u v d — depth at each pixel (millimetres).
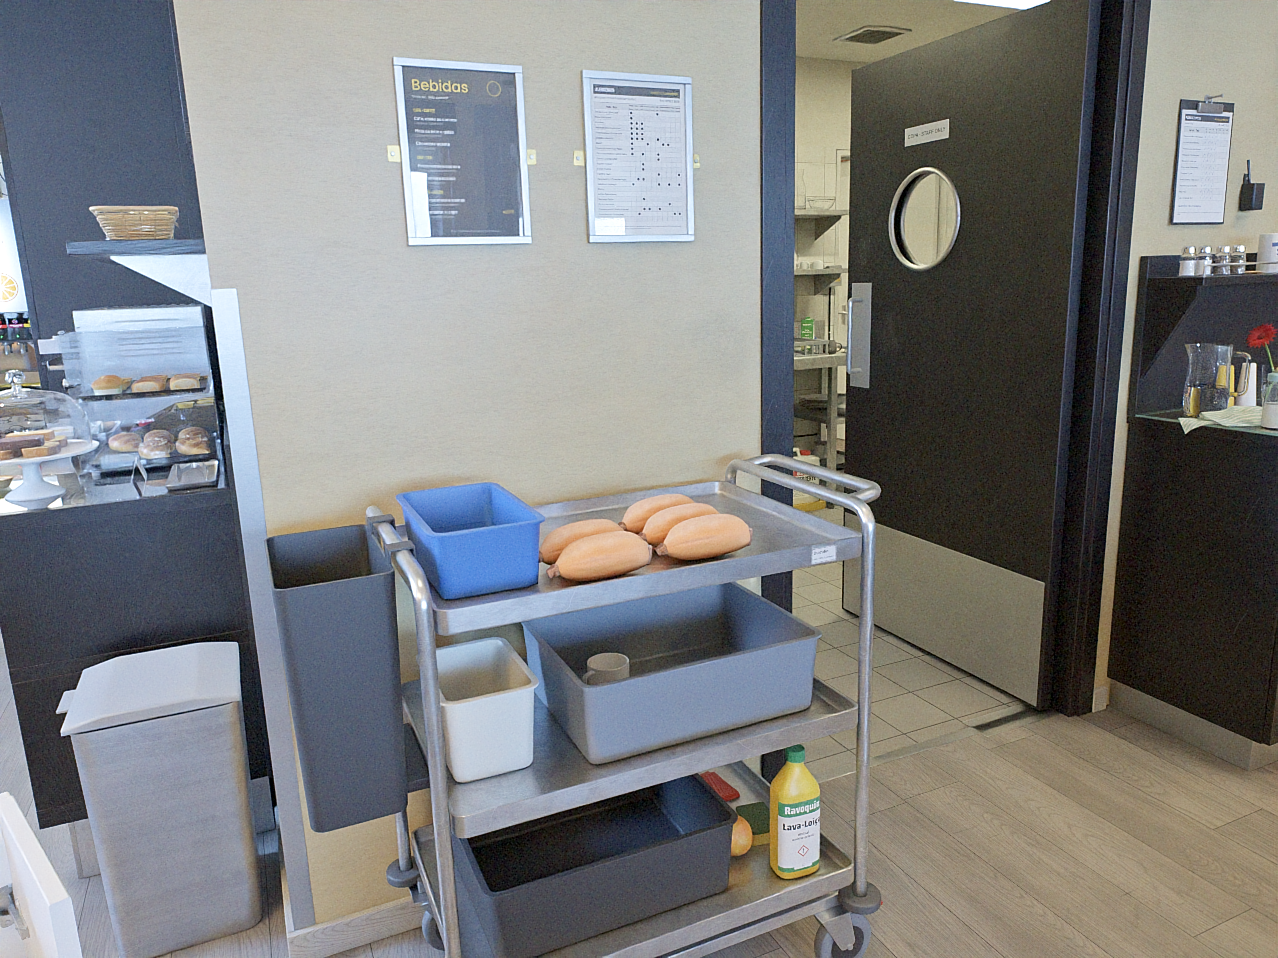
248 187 1532
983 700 2820
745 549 1558
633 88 1776
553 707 1631
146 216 1937
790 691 1613
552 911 1484
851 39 4899
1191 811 2219
